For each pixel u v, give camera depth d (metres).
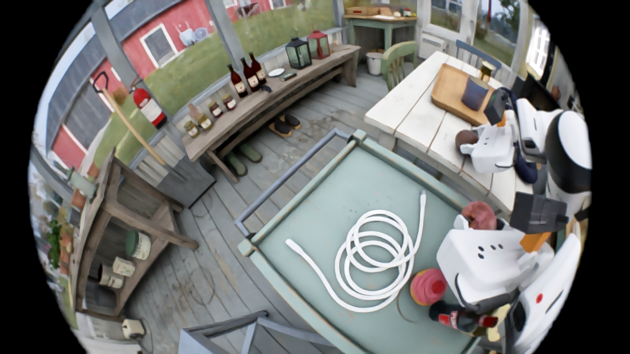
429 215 0.284
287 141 1.402
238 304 0.802
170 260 1.010
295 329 0.604
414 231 0.277
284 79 1.082
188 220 1.179
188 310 0.785
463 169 0.273
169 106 2.682
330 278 0.267
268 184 1.210
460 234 0.118
